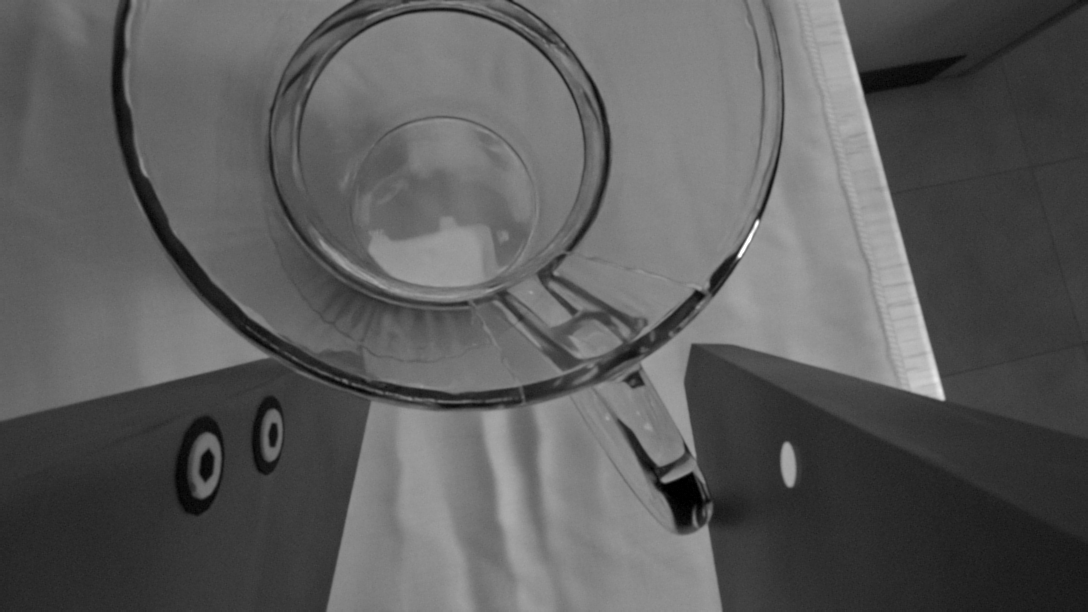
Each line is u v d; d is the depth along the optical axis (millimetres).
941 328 1172
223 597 67
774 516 74
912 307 195
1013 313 1191
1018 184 1221
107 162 173
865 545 53
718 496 98
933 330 1170
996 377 1173
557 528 176
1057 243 1216
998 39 1088
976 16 974
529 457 177
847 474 56
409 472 173
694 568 178
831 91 200
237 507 70
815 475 63
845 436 56
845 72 201
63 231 170
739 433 87
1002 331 1184
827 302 191
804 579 65
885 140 1202
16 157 171
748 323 188
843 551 57
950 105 1224
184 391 72
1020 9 984
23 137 171
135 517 53
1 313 166
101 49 176
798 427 67
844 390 71
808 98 198
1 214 169
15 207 169
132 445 52
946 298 1180
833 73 201
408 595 170
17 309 167
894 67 1108
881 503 50
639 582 176
